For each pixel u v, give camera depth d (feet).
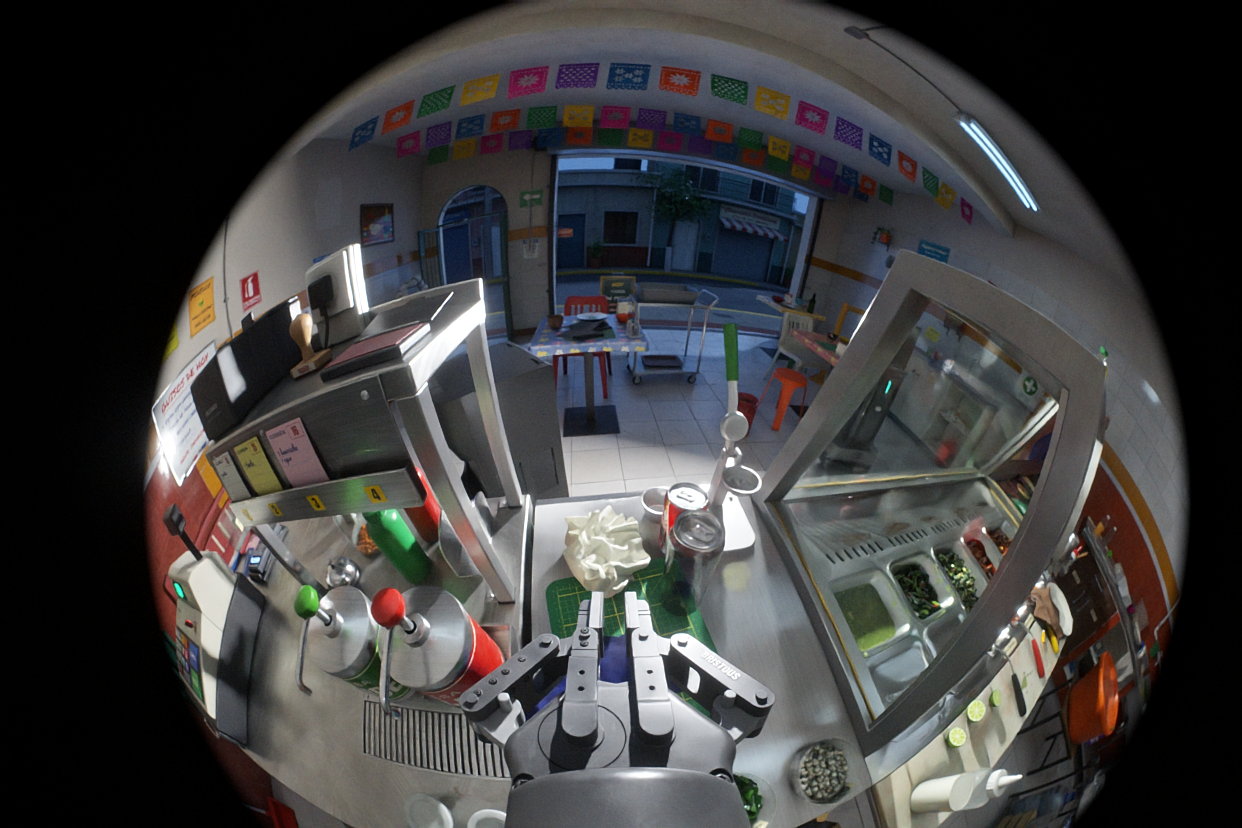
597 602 0.573
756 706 0.353
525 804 0.167
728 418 1.634
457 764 0.841
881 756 0.997
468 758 0.877
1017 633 1.393
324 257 3.076
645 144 6.578
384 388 0.595
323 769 0.490
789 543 1.794
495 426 1.471
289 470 0.574
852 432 6.728
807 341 7.667
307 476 0.622
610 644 1.375
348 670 0.648
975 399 6.625
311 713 0.676
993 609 0.575
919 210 6.459
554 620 1.429
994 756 0.775
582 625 0.522
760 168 8.057
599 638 0.510
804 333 8.113
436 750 0.853
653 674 0.388
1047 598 1.525
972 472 2.824
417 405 0.671
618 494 2.072
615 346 5.663
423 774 0.763
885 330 0.905
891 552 1.934
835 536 1.996
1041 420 1.866
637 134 6.538
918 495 2.441
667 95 4.011
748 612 1.575
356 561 1.414
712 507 2.037
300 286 2.683
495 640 1.289
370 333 0.687
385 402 0.611
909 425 9.554
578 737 0.274
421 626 0.794
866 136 3.683
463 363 2.594
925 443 8.997
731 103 4.138
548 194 8.373
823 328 14.811
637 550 1.716
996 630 0.550
